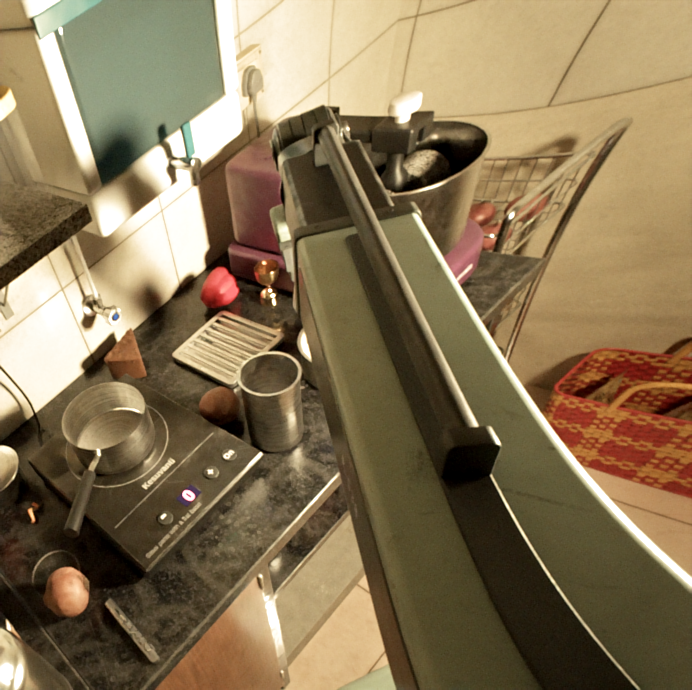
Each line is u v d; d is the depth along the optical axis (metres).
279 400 0.838
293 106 1.304
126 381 1.095
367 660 1.417
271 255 1.174
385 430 0.312
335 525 1.216
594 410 1.450
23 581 0.937
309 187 0.515
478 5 1.308
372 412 0.322
